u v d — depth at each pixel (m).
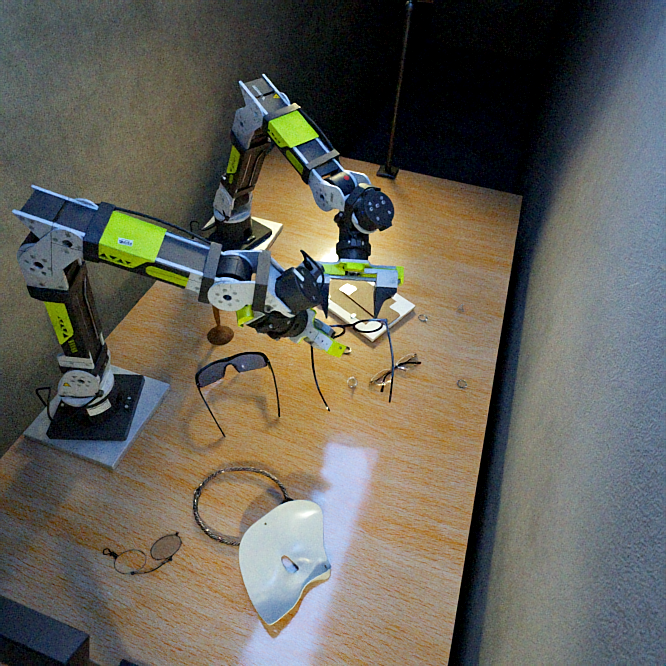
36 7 0.881
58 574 0.786
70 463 0.910
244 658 0.723
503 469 1.028
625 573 0.425
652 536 0.400
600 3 1.633
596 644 0.439
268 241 1.336
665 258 0.532
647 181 0.662
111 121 1.128
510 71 4.130
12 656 0.353
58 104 0.981
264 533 0.817
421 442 0.971
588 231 0.901
